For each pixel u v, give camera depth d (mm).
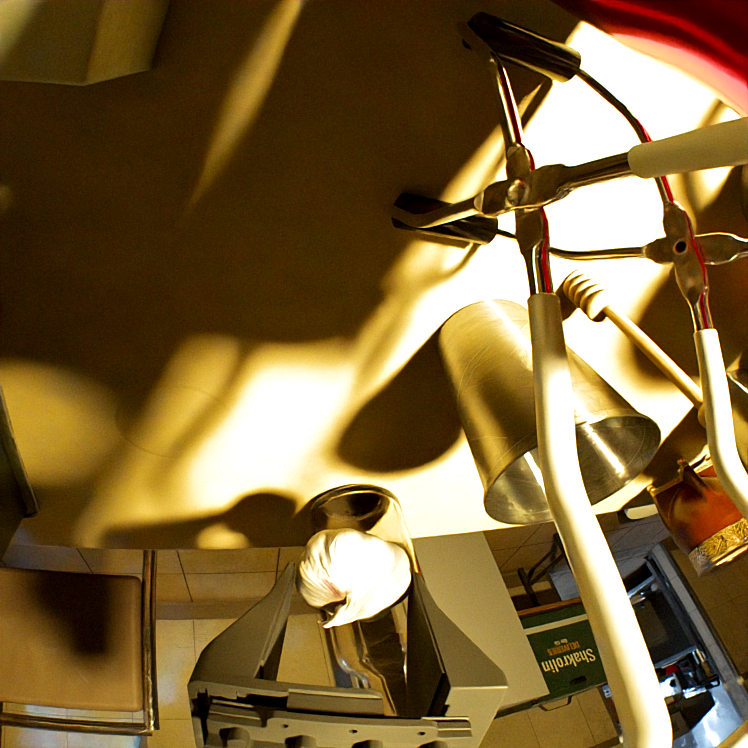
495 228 186
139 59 109
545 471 78
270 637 153
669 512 400
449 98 158
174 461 270
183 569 1877
